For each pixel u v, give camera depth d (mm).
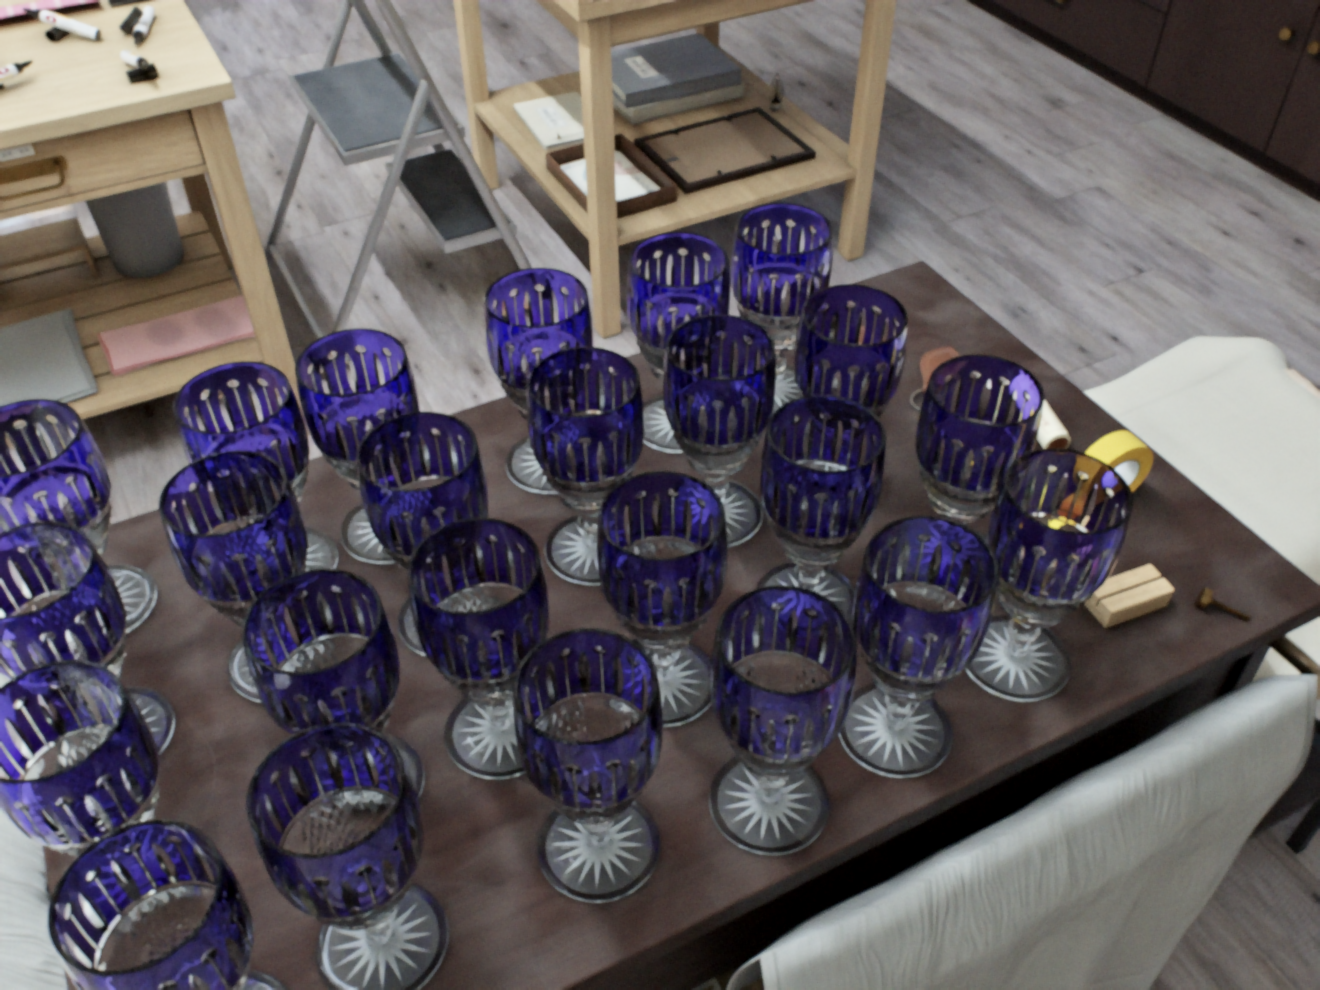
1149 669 917
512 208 3001
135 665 922
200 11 3856
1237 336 2618
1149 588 948
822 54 3621
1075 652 928
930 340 1211
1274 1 2874
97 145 1860
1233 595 969
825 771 853
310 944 763
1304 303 2705
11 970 792
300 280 2779
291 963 755
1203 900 1068
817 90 3453
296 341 2613
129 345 2314
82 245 2432
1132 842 885
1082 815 854
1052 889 859
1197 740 887
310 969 752
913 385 1160
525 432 1113
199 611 960
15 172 1826
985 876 827
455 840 815
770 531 1022
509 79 3507
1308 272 2793
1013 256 2843
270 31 3747
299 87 2428
